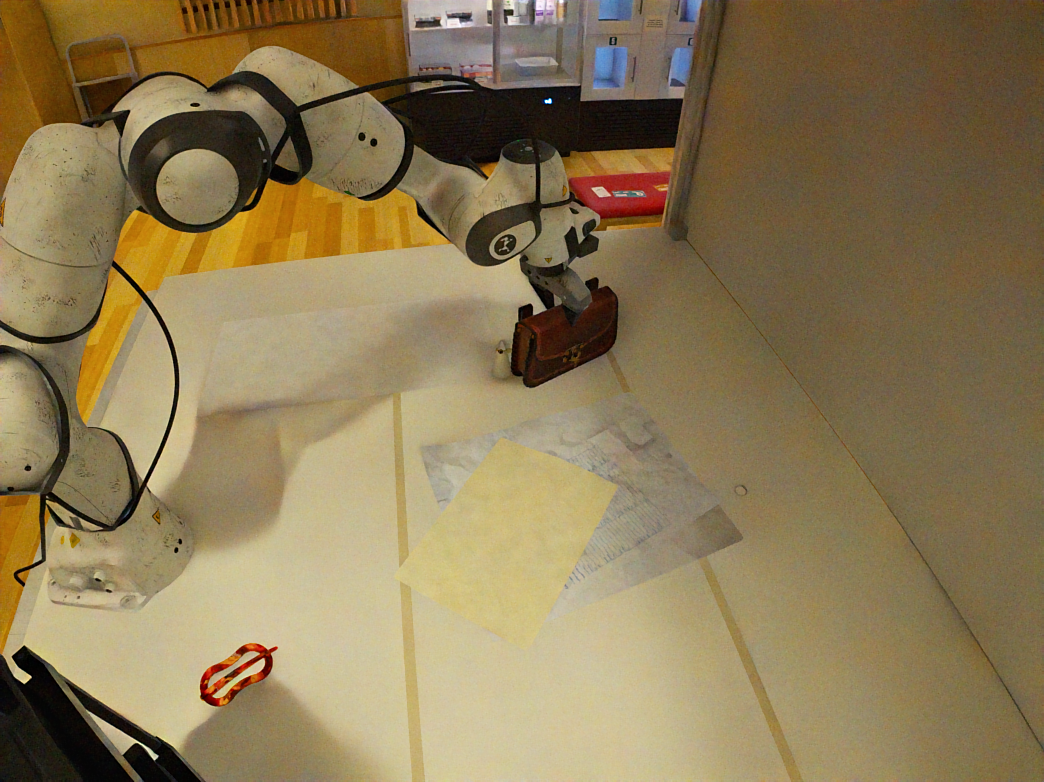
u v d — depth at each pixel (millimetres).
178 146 426
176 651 696
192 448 948
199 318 1214
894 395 828
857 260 870
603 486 893
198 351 1133
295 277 1326
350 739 630
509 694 672
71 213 449
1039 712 591
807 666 687
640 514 859
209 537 824
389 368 1095
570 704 663
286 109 489
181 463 924
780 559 801
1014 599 634
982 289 650
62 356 577
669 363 1108
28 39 2926
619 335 1170
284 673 684
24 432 485
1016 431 623
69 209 446
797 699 658
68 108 3409
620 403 1029
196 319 1212
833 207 906
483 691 675
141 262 3001
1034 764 570
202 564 791
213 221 481
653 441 961
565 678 686
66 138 434
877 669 678
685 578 783
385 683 680
